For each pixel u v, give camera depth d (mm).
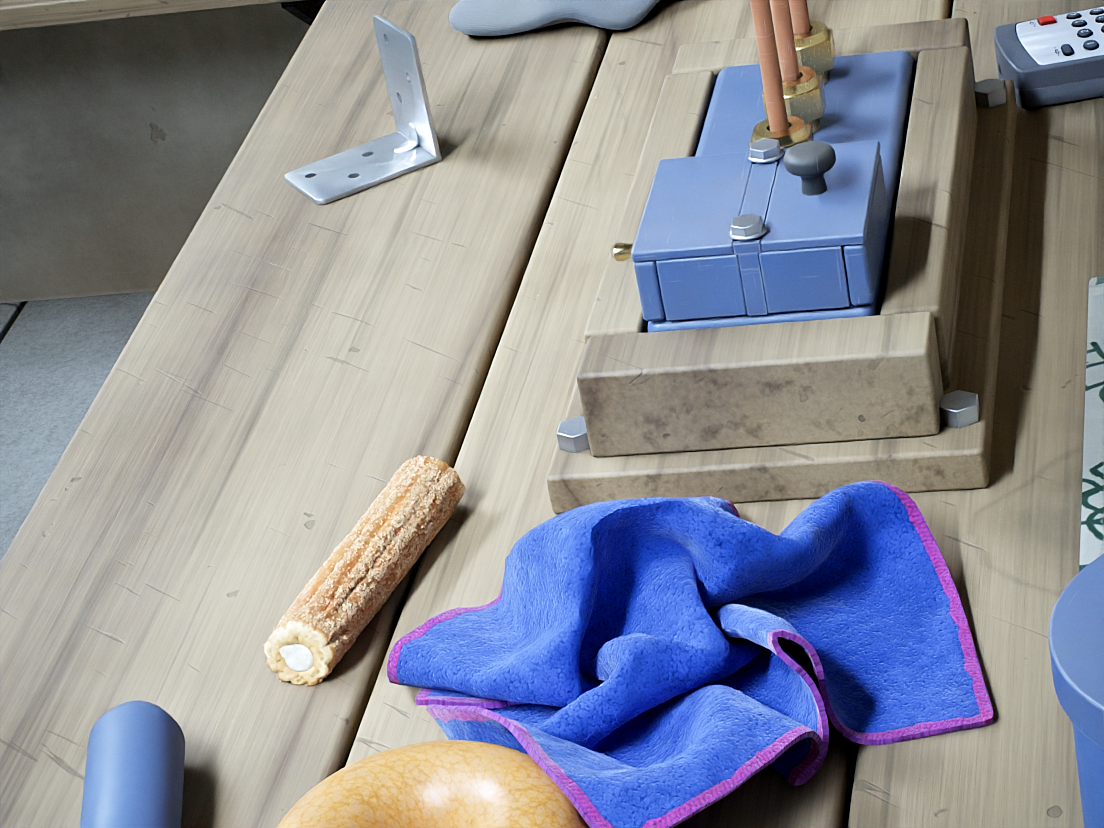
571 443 1042
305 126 1378
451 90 1385
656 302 1036
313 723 956
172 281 1259
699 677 909
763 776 891
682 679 906
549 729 899
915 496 1011
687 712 902
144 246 3235
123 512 1096
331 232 1274
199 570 1051
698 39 1387
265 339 1197
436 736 938
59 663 1014
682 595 923
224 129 3146
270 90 3114
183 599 1036
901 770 881
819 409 1013
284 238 1277
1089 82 1251
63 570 1067
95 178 3202
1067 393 1052
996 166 1181
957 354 1057
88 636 1025
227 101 3129
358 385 1150
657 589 932
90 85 3145
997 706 900
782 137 1102
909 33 1225
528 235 1240
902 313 1023
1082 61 1246
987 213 1148
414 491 1033
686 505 927
